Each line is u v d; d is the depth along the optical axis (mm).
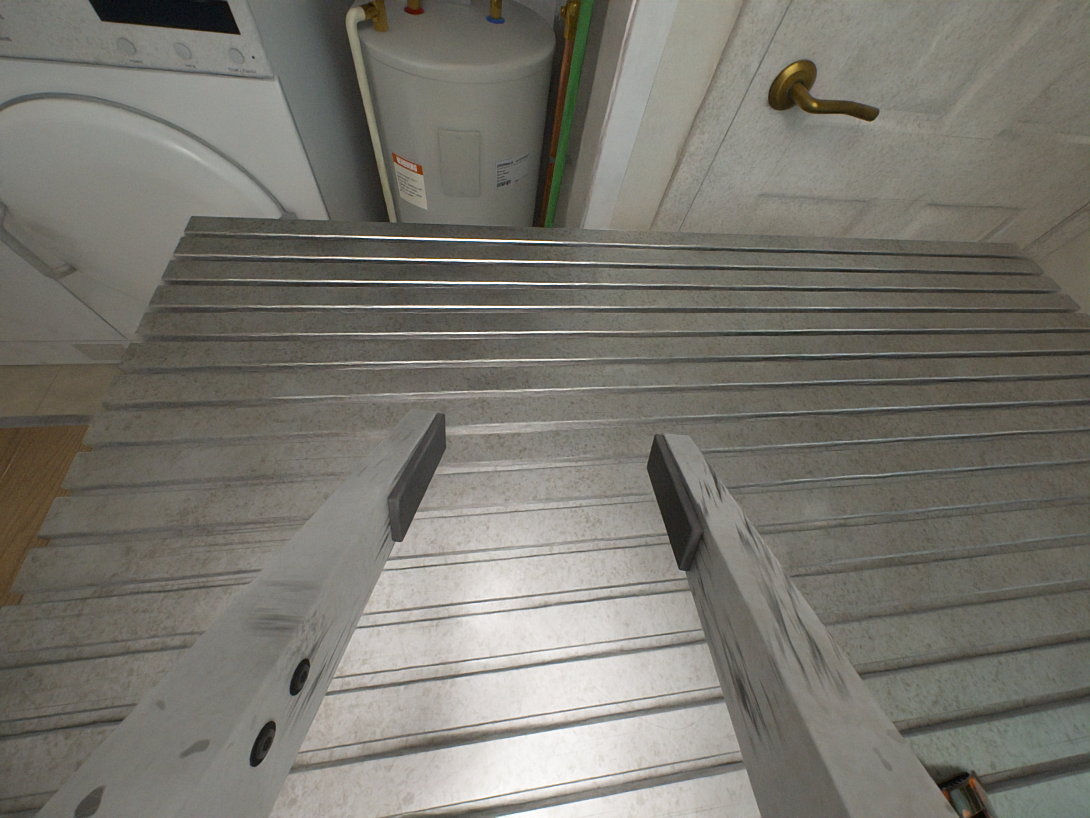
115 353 1231
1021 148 748
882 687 334
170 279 455
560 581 345
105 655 294
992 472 470
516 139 1067
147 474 348
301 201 878
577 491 387
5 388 1213
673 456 88
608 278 539
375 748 287
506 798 282
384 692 293
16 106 666
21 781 250
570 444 410
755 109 639
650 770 299
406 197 1186
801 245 629
